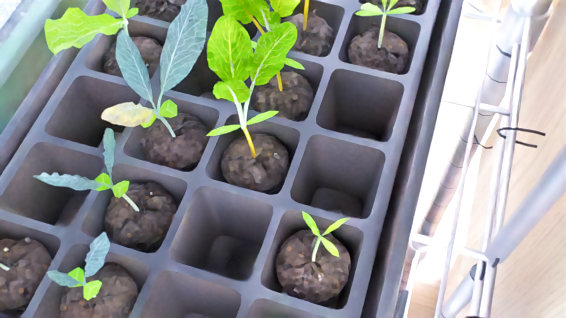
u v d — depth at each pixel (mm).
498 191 356
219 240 337
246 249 334
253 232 325
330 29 355
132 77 276
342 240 301
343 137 312
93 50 348
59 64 343
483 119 542
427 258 1463
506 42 450
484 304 320
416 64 335
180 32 276
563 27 396
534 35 437
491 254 324
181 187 309
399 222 285
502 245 309
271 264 289
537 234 328
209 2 377
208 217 320
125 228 293
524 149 416
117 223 295
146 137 324
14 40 351
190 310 314
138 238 293
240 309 267
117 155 310
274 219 289
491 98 513
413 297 1415
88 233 296
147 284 274
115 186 272
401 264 276
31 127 330
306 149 313
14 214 294
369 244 281
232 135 332
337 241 292
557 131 342
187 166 317
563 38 388
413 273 825
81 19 298
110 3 311
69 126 341
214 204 313
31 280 284
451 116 1674
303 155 309
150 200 300
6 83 364
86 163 321
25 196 317
